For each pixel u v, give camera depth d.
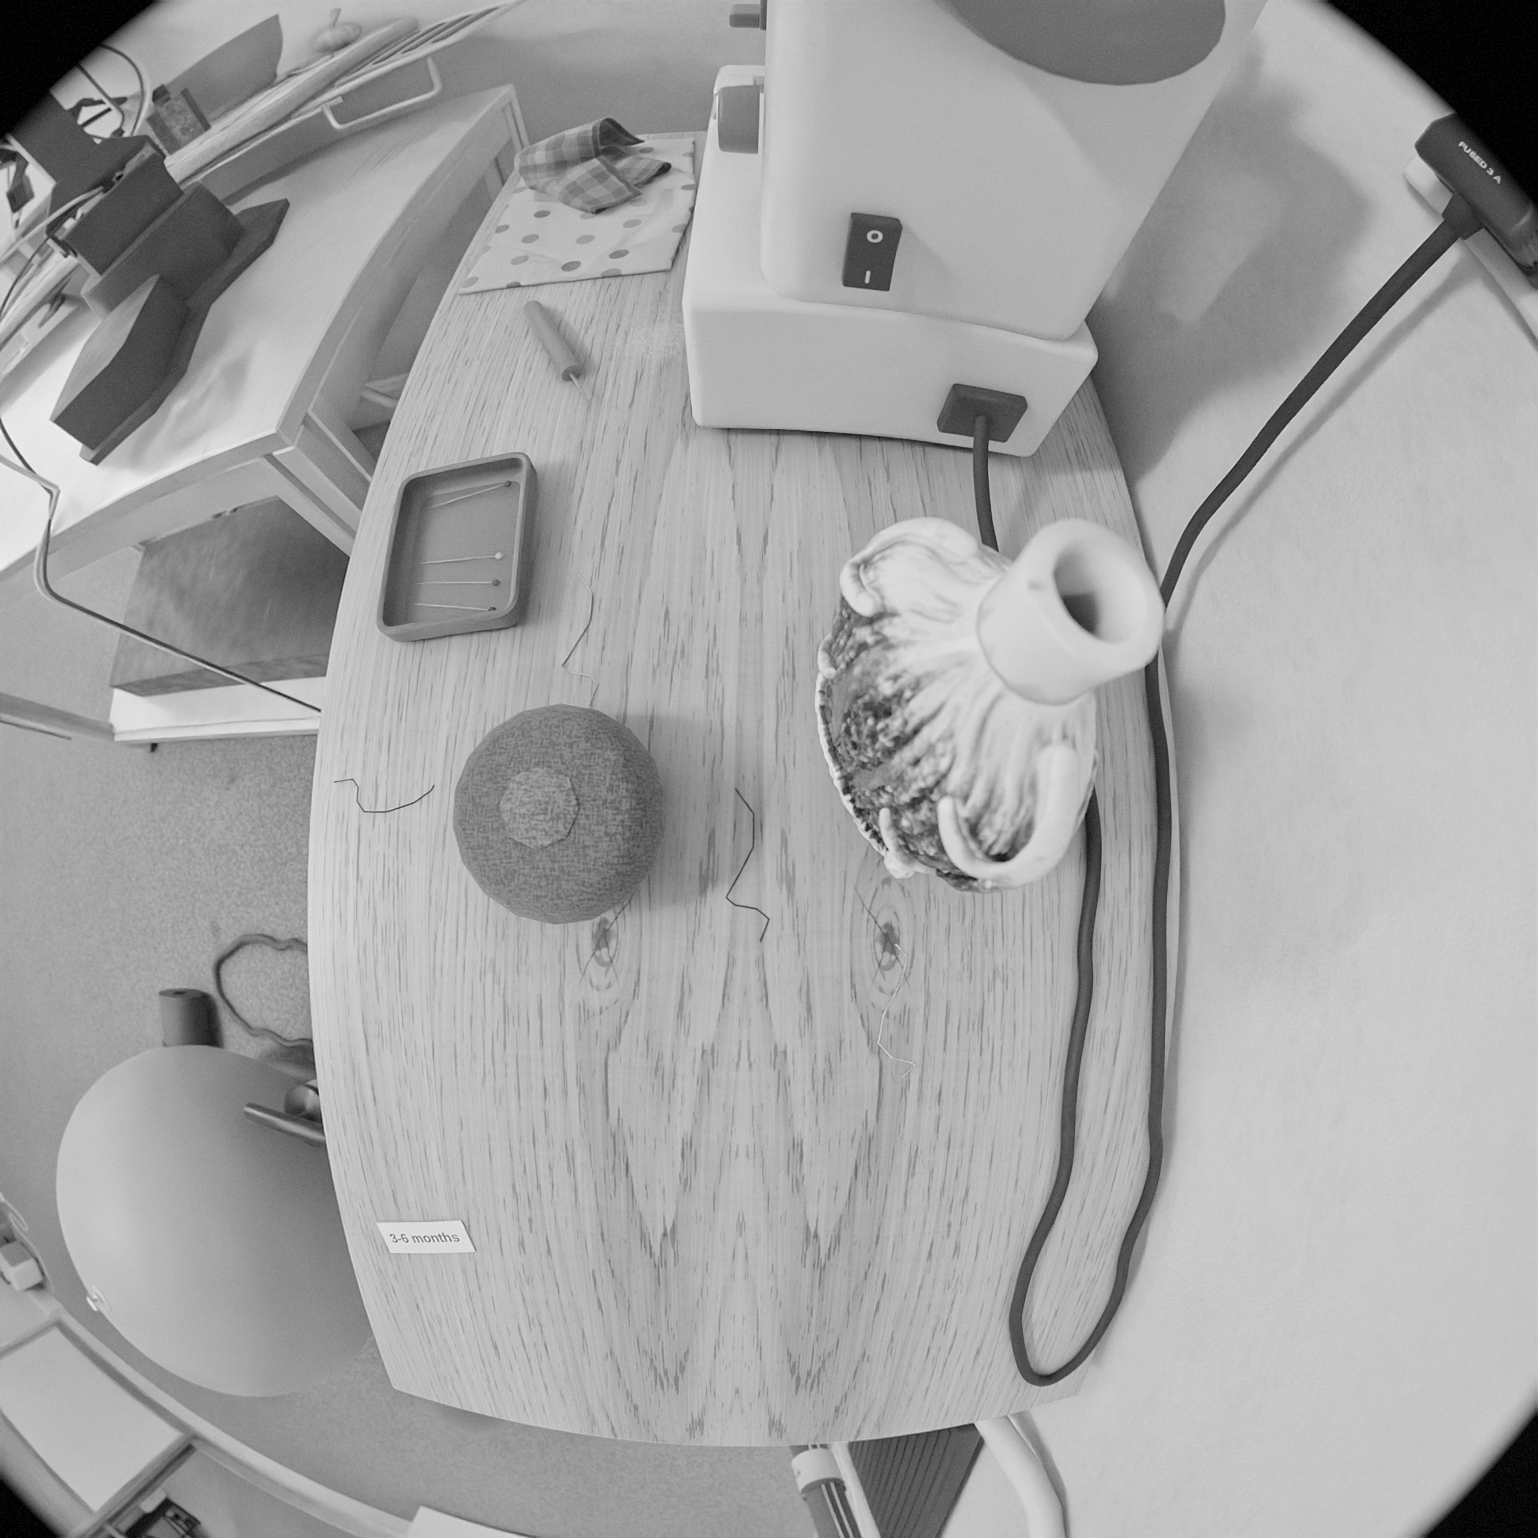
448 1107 0.193
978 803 0.116
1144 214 0.085
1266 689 0.171
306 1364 0.435
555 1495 0.791
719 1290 0.187
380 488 0.217
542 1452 0.812
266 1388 0.380
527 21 0.238
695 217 0.152
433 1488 0.773
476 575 0.209
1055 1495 0.156
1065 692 0.090
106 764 0.958
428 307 0.753
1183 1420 0.118
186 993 0.862
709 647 0.210
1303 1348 0.084
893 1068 0.196
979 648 0.098
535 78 0.341
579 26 0.264
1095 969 0.200
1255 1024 0.168
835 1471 0.466
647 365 0.223
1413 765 0.103
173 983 0.913
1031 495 0.218
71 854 0.935
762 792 0.205
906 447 0.219
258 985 0.919
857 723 0.158
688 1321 0.185
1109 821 0.205
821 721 0.200
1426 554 0.086
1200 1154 0.182
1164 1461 0.111
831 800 0.205
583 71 0.344
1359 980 0.120
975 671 0.101
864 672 0.138
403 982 0.198
